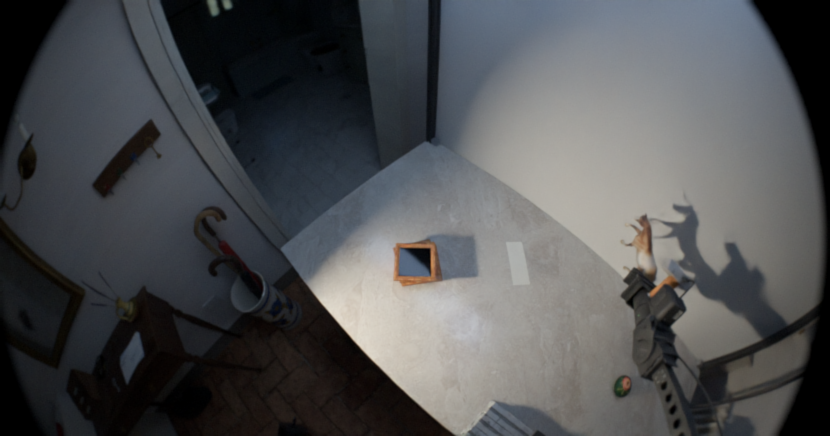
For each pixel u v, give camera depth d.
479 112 0.768
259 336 1.321
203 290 0.938
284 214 1.782
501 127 0.746
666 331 0.272
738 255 0.248
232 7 2.167
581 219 0.727
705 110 0.209
